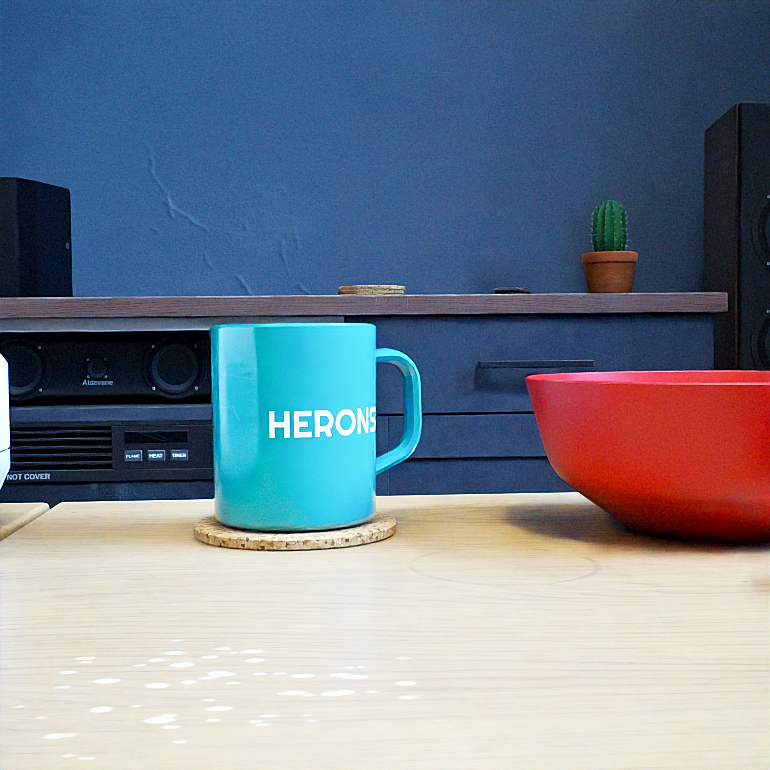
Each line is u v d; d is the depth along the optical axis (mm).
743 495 479
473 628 366
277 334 510
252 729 272
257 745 261
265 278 2047
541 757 252
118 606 402
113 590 428
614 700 291
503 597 410
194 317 1561
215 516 544
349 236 2054
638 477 494
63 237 1751
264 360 512
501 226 2072
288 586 432
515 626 368
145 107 2020
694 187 2093
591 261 1797
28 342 1612
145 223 2028
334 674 315
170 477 1570
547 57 2065
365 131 2048
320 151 2044
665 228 2092
